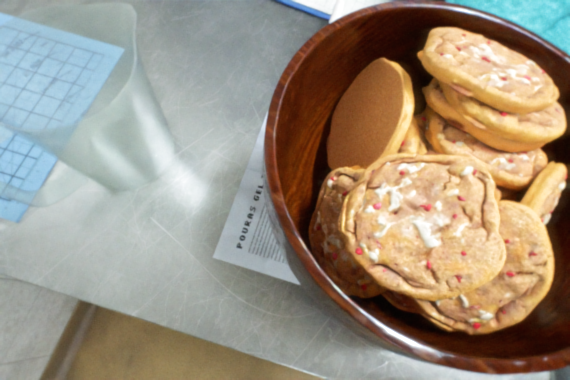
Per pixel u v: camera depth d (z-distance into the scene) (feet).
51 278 1.054
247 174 1.220
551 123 0.791
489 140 0.810
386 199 0.743
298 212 1.045
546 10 1.329
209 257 1.108
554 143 0.975
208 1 1.509
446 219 0.697
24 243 1.086
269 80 1.377
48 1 1.450
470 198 0.686
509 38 0.913
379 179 0.751
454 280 0.683
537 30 1.320
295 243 0.642
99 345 3.566
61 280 1.054
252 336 1.032
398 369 1.026
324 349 1.032
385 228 0.731
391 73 0.892
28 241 1.089
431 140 0.859
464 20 0.917
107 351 3.551
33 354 2.992
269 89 1.361
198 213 1.159
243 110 1.318
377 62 0.962
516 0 1.357
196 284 1.076
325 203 0.930
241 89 1.353
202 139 1.261
